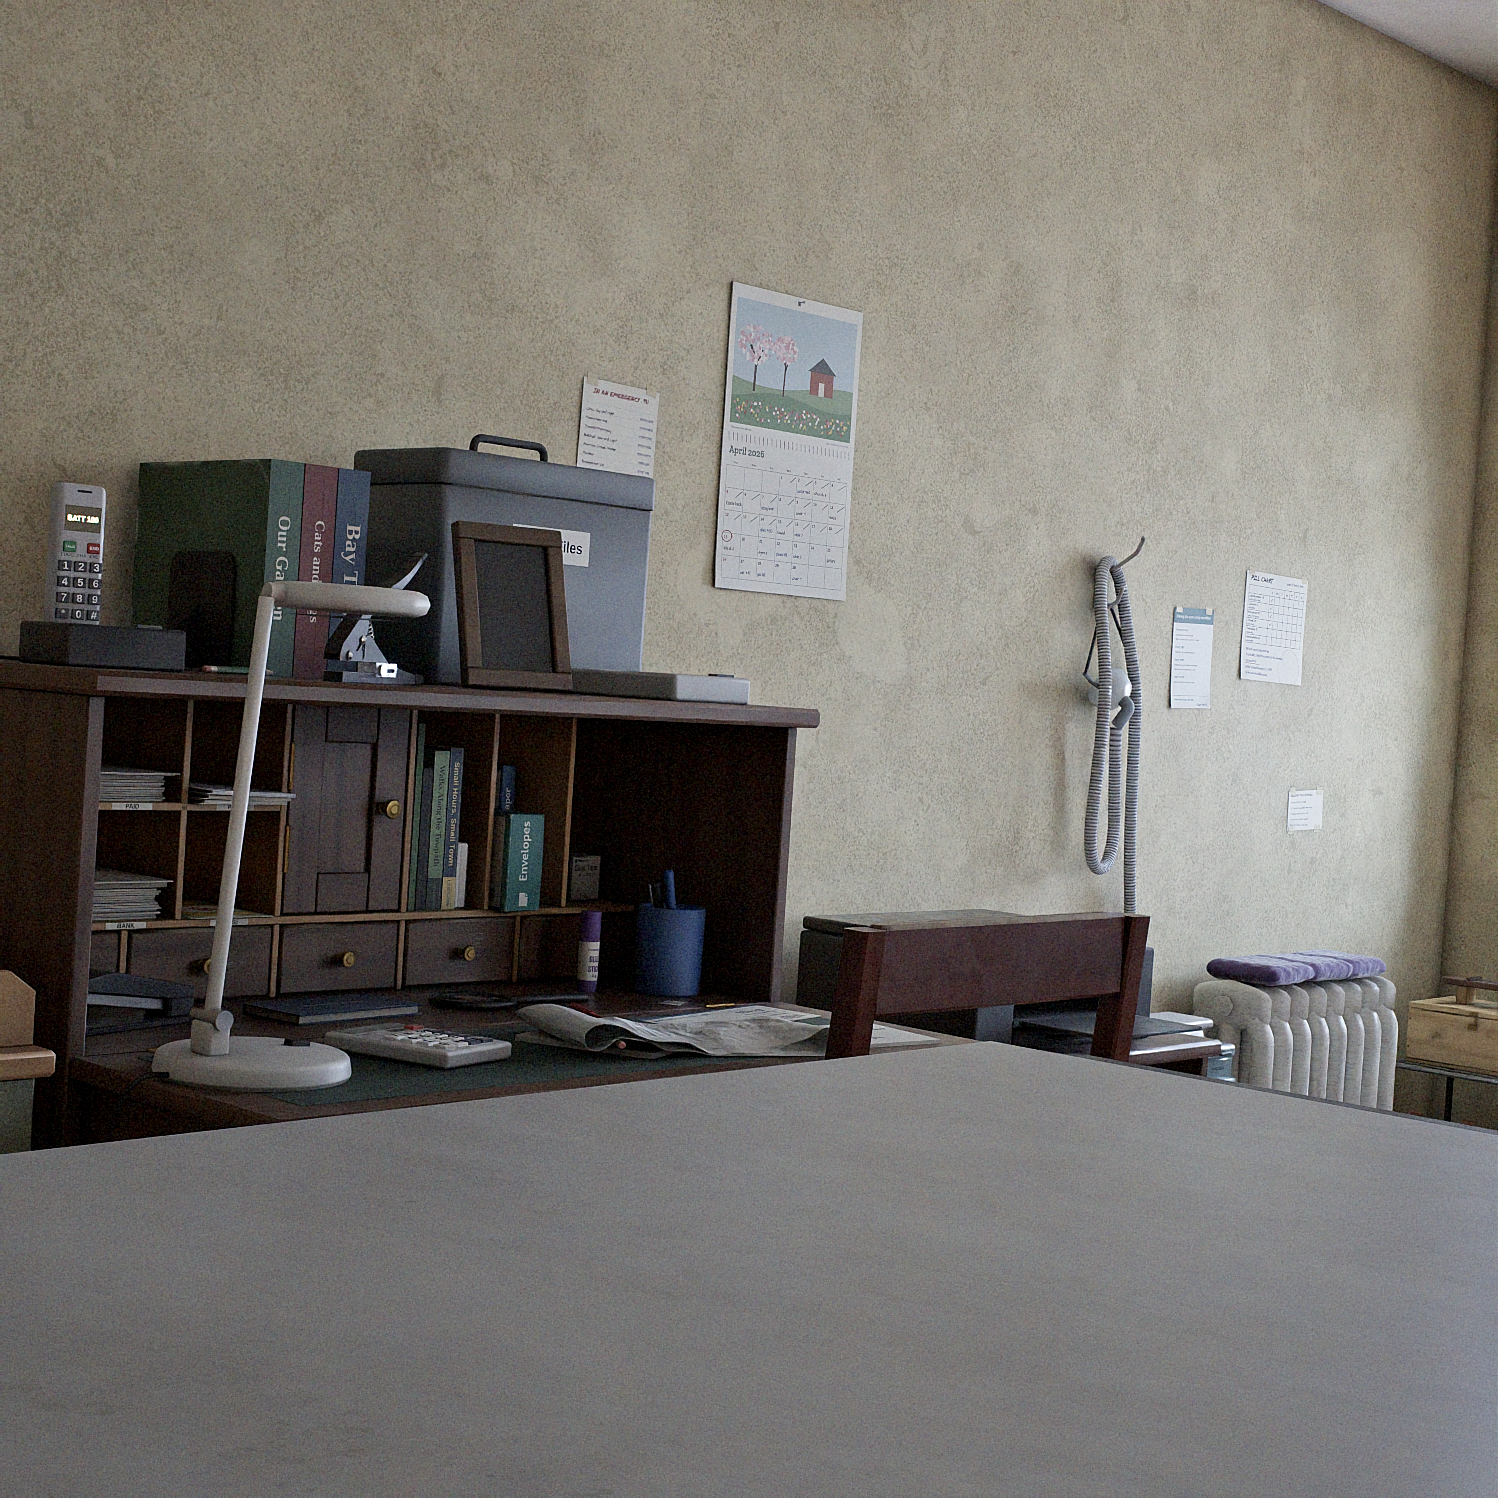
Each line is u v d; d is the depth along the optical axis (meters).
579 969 2.701
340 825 2.560
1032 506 3.858
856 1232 0.998
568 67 3.079
